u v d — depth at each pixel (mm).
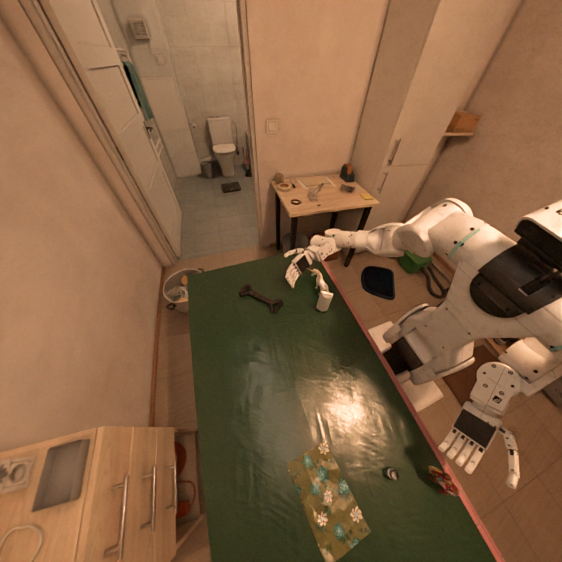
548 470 1031
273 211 1878
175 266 2020
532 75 1135
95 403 812
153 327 1514
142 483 577
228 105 2946
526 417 1210
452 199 452
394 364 749
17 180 665
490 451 1102
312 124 1374
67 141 950
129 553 454
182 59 2400
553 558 815
